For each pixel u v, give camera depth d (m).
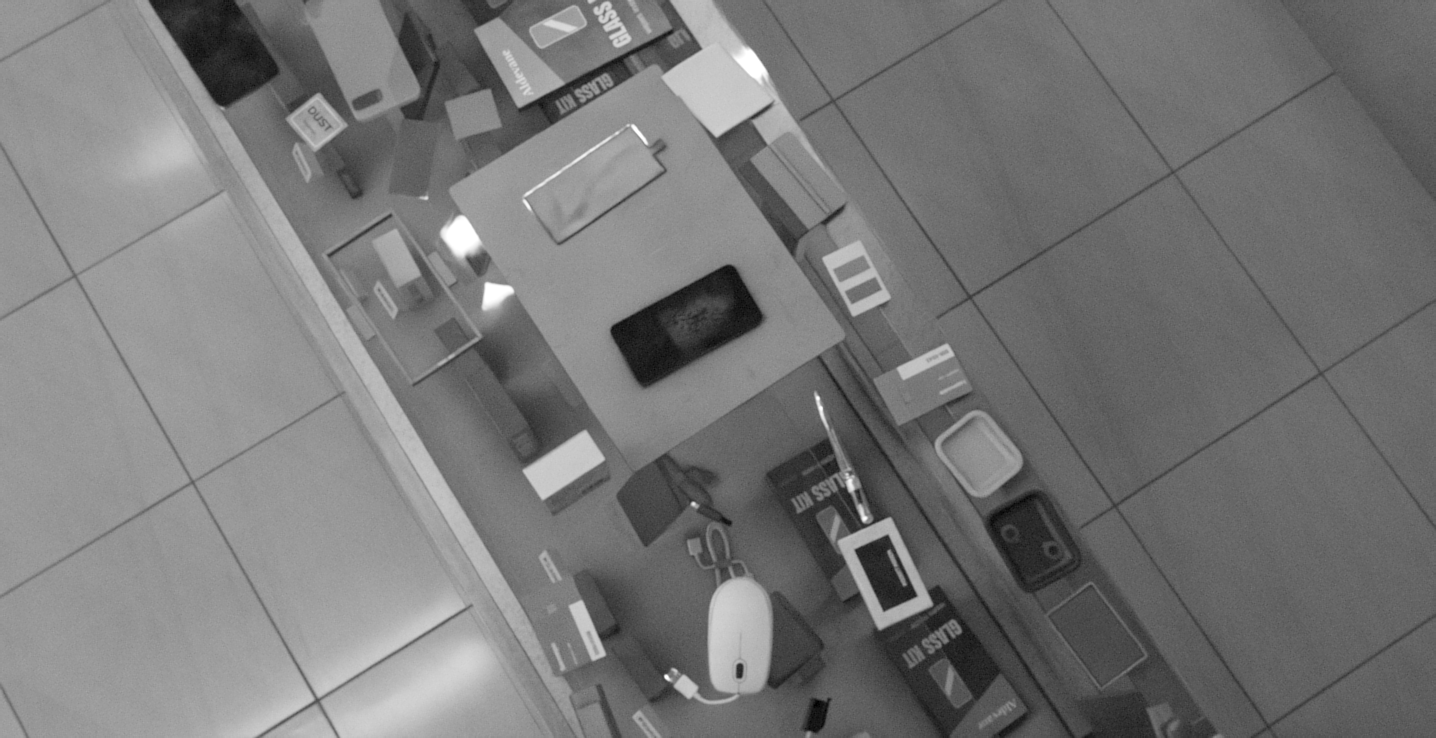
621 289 1.710
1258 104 2.763
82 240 2.725
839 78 2.779
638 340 1.689
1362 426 2.641
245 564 2.605
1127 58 2.783
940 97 2.770
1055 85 2.773
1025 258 2.706
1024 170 2.740
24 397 2.667
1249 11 2.800
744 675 1.601
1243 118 2.758
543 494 1.555
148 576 2.602
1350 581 2.586
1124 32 2.793
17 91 2.784
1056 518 1.643
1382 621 2.572
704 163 1.740
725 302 1.697
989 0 2.808
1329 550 2.597
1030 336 2.677
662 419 1.679
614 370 1.691
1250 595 2.583
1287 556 2.596
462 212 1.730
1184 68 2.778
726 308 1.696
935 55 2.786
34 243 2.724
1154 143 2.749
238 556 2.607
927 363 1.693
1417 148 2.684
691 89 1.761
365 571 2.601
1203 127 2.755
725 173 1.737
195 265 2.714
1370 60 2.666
